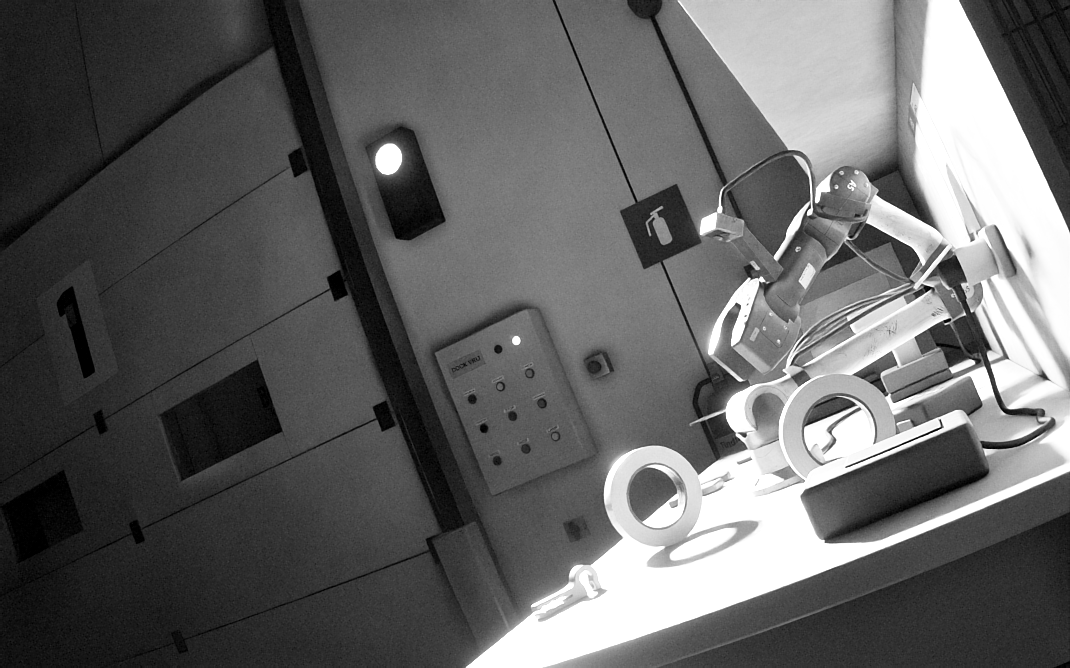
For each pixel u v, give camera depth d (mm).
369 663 2817
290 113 2908
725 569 794
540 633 827
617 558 1123
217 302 2953
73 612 3108
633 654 671
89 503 3083
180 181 3001
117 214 3065
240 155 2947
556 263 2795
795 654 714
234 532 2929
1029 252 826
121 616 3049
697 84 2725
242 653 2924
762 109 1170
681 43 2737
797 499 1012
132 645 3038
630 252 2752
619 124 2767
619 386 2751
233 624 2931
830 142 1556
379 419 2812
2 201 3321
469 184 2857
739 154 2697
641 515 2731
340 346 2848
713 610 663
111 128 3181
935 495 722
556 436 2668
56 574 3128
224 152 2962
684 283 2720
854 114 1419
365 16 2950
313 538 2862
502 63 2845
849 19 956
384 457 2811
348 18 2963
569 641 745
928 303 1263
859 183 1262
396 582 2799
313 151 2857
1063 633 675
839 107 1333
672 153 2734
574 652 697
